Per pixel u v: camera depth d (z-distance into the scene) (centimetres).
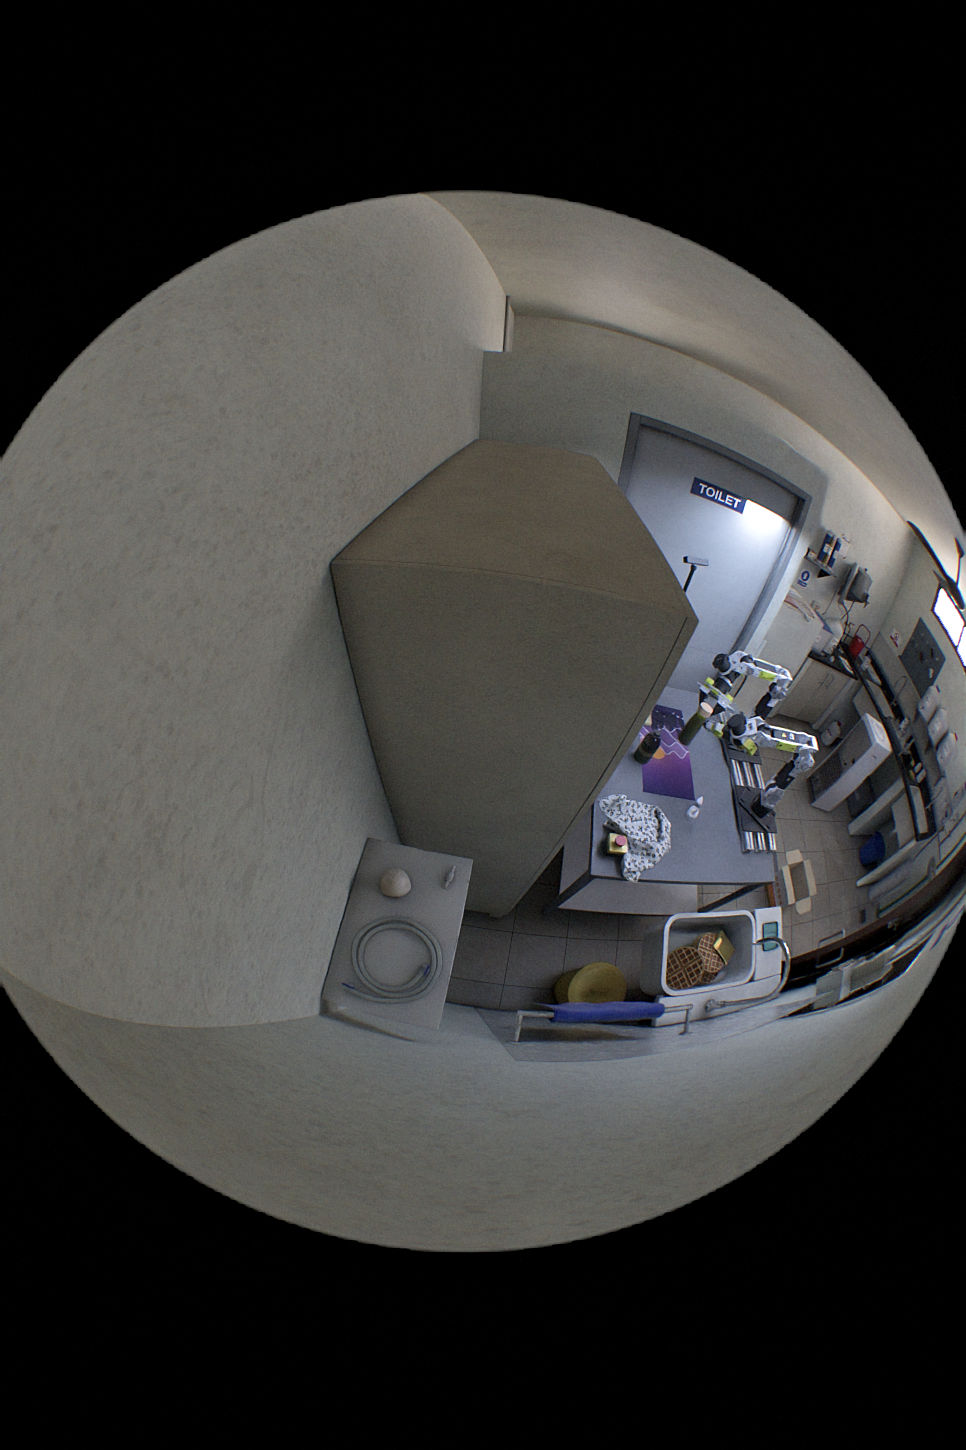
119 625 14.9
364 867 70.5
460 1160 10.3
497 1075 34.9
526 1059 45.9
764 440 78.1
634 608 37.8
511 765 65.7
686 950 100.7
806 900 145.9
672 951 104.9
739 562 130.1
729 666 120.5
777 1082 9.6
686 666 184.6
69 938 8.9
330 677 47.9
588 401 94.5
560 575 39.5
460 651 47.8
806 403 67.3
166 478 14.3
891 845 150.8
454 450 85.6
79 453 5.9
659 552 48.5
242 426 18.6
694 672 186.2
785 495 94.8
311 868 48.9
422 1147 11.8
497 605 41.4
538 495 60.4
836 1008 21.6
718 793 136.8
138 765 18.2
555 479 70.8
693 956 97.1
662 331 86.9
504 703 53.8
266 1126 8.5
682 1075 25.7
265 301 9.8
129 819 17.2
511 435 112.6
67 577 9.6
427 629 45.9
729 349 65.7
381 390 37.1
